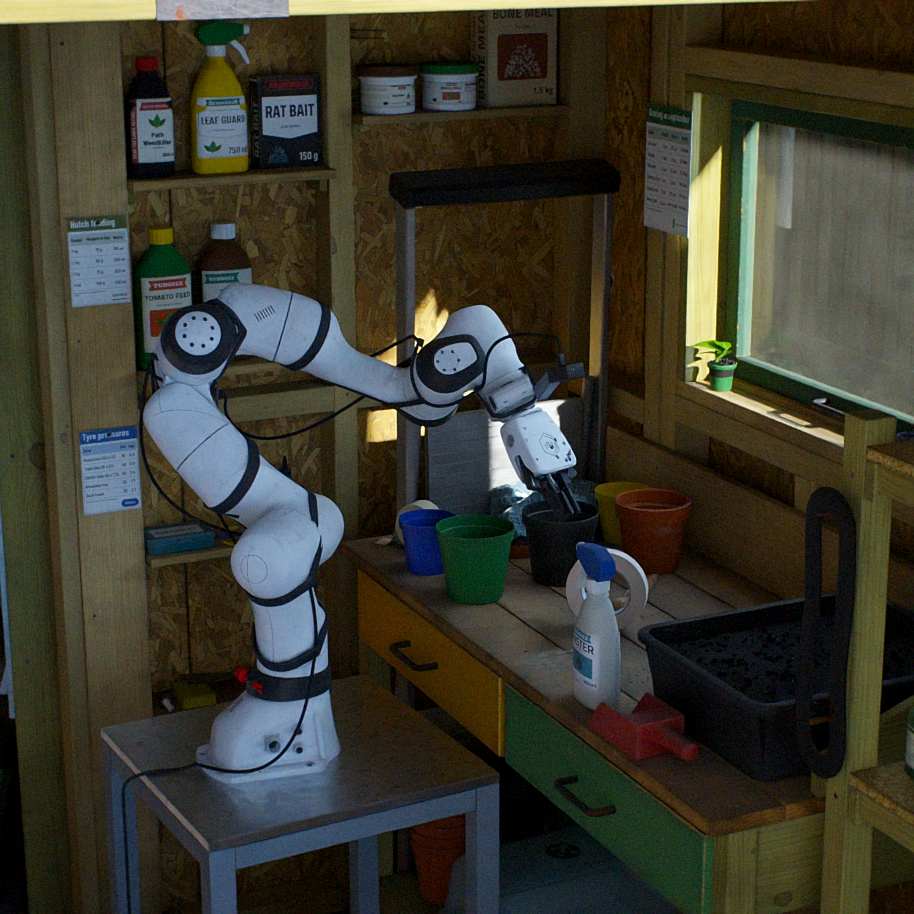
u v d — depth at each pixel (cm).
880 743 258.4
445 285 388.6
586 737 278.0
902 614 287.7
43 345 352.9
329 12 87.7
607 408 394.0
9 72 354.8
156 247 353.3
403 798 298.6
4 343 367.5
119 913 328.1
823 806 256.8
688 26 338.0
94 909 380.4
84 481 355.9
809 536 237.7
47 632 383.5
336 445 378.6
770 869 257.7
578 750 284.1
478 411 364.4
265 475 303.4
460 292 390.4
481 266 391.0
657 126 347.1
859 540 234.3
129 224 358.4
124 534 363.1
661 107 345.2
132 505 360.9
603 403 374.7
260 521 298.4
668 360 355.7
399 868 385.2
